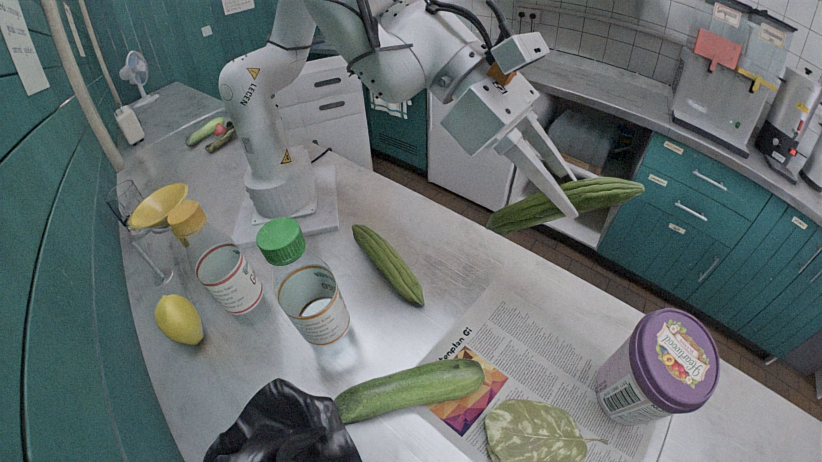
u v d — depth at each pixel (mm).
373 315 383
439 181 2004
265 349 348
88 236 351
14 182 172
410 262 447
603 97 1038
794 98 491
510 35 217
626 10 1053
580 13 1225
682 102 879
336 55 1996
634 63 1187
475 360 297
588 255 1534
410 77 261
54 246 229
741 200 729
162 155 835
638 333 222
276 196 480
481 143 256
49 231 229
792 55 494
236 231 503
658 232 1098
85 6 1076
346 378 320
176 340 313
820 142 461
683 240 1012
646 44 1082
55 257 221
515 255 442
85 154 506
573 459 216
